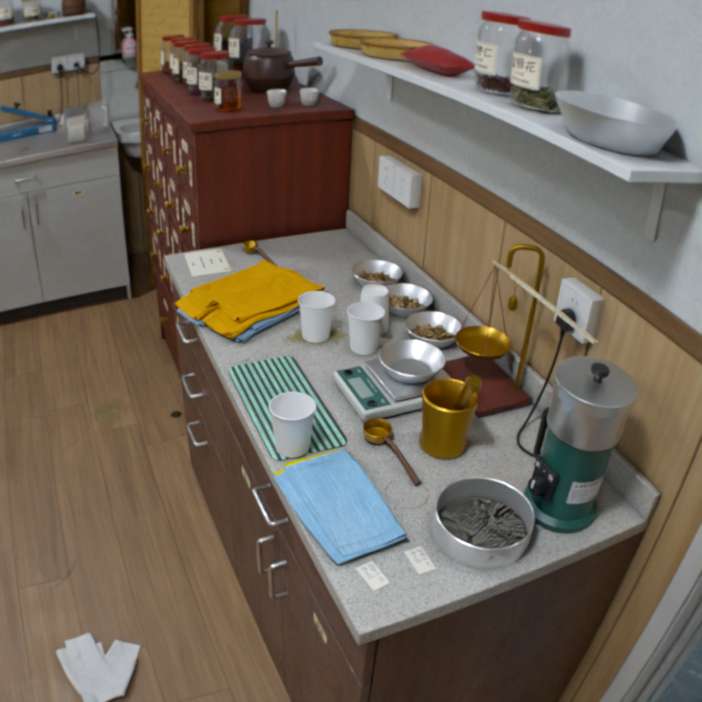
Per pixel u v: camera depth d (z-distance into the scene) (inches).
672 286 39.06
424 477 47.48
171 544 85.20
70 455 97.47
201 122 67.67
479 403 53.35
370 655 38.97
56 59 118.44
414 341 55.90
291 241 78.04
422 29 57.27
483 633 43.18
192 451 87.95
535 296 46.81
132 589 78.98
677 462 41.43
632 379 39.79
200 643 73.60
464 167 57.45
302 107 73.41
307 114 71.78
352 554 41.07
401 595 39.29
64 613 75.07
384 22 63.05
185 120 69.21
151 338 123.79
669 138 35.87
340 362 58.40
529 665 50.14
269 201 76.65
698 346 37.78
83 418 104.52
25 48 115.23
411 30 59.00
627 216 41.25
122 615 75.76
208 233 75.88
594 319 45.88
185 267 72.01
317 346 60.26
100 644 72.07
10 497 89.62
